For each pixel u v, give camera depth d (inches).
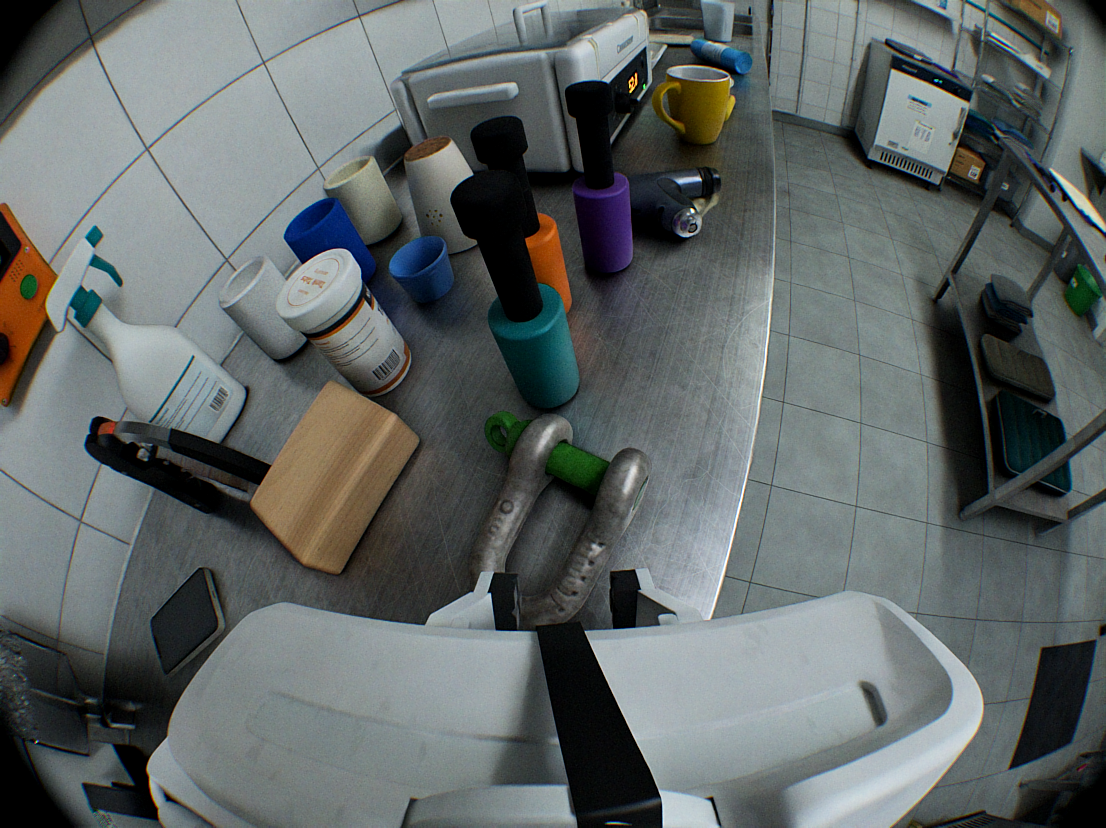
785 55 74.57
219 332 16.13
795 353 52.62
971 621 28.43
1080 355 39.48
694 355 12.36
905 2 40.91
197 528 11.67
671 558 9.44
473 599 4.96
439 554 10.31
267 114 14.09
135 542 11.66
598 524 8.80
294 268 19.48
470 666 3.29
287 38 12.46
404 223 19.23
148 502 12.70
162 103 8.23
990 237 60.40
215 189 13.27
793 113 88.39
